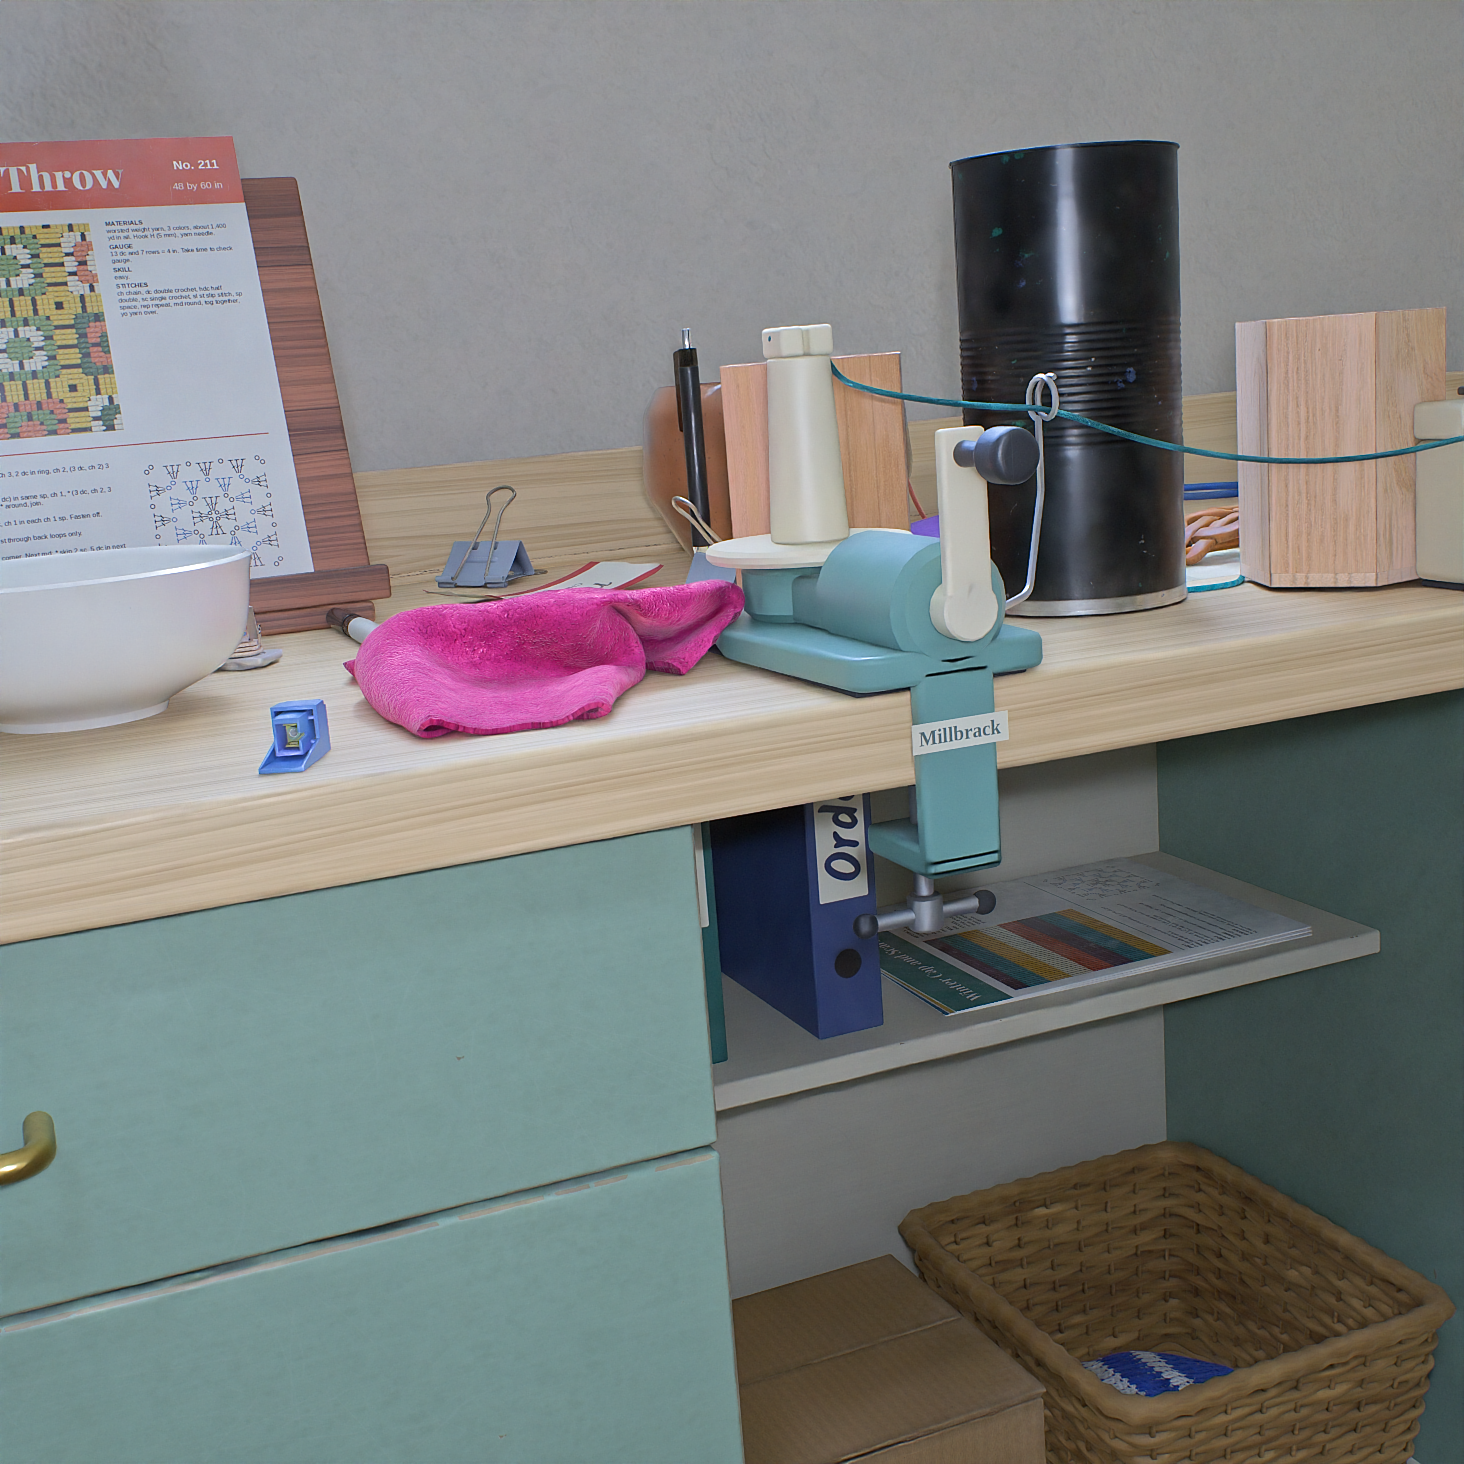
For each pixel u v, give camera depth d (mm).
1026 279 780
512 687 694
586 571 1071
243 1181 623
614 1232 681
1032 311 782
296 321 1028
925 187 1313
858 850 1092
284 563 991
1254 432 841
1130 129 1371
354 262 1166
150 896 571
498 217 1197
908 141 1302
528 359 1220
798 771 653
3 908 555
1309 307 1460
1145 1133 1491
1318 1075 1306
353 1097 634
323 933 620
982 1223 1374
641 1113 678
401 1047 637
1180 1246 1430
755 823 1143
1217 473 1405
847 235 1295
